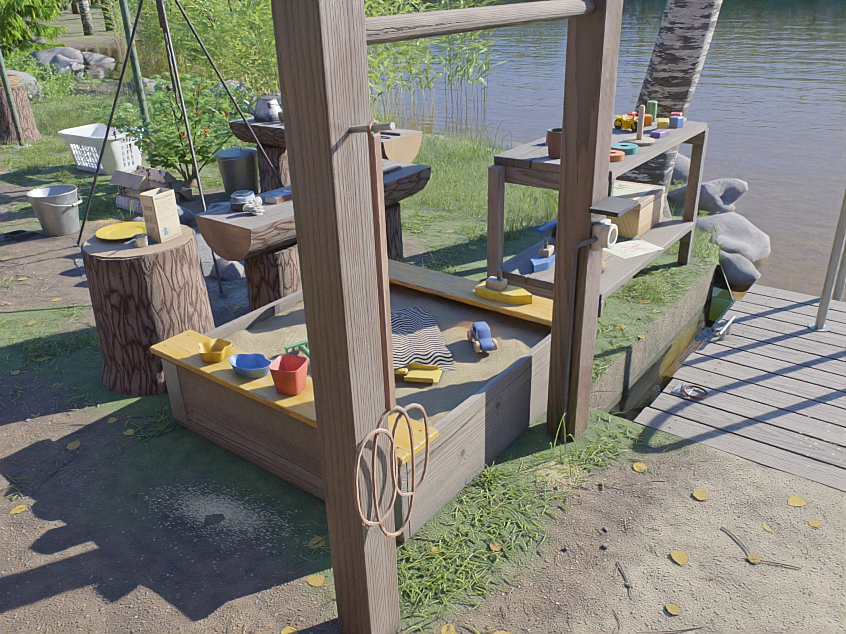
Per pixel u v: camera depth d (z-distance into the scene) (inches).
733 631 57.09
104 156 198.95
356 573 53.22
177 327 91.83
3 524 71.27
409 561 65.33
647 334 105.87
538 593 61.51
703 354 98.51
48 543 68.65
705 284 125.68
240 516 71.20
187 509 72.54
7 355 104.41
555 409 79.79
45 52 462.92
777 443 79.58
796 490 72.37
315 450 70.60
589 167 67.69
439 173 193.37
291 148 41.09
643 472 75.54
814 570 62.91
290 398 71.27
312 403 70.31
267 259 103.97
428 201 165.76
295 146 40.83
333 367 46.01
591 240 69.77
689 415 85.07
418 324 89.32
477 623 58.71
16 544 68.59
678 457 78.01
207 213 102.97
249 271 106.07
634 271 106.02
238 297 121.03
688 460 77.44
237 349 81.12
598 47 63.11
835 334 102.47
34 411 90.00
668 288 118.44
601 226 70.05
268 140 166.94
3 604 62.14
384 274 42.61
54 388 95.12
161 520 71.35
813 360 95.98
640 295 116.86
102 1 875.78
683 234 121.09
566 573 63.47
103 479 77.30
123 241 91.56
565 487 73.99
